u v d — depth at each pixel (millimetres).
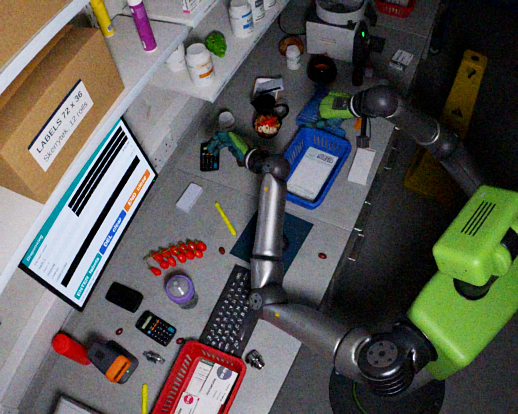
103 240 1081
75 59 714
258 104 1518
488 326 822
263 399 1175
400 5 1900
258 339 1260
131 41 960
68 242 964
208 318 1299
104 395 1198
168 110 1420
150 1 1036
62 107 725
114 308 1330
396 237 2386
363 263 2330
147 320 1292
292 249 1385
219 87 1224
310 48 1760
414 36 1829
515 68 2963
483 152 2613
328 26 1632
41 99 670
